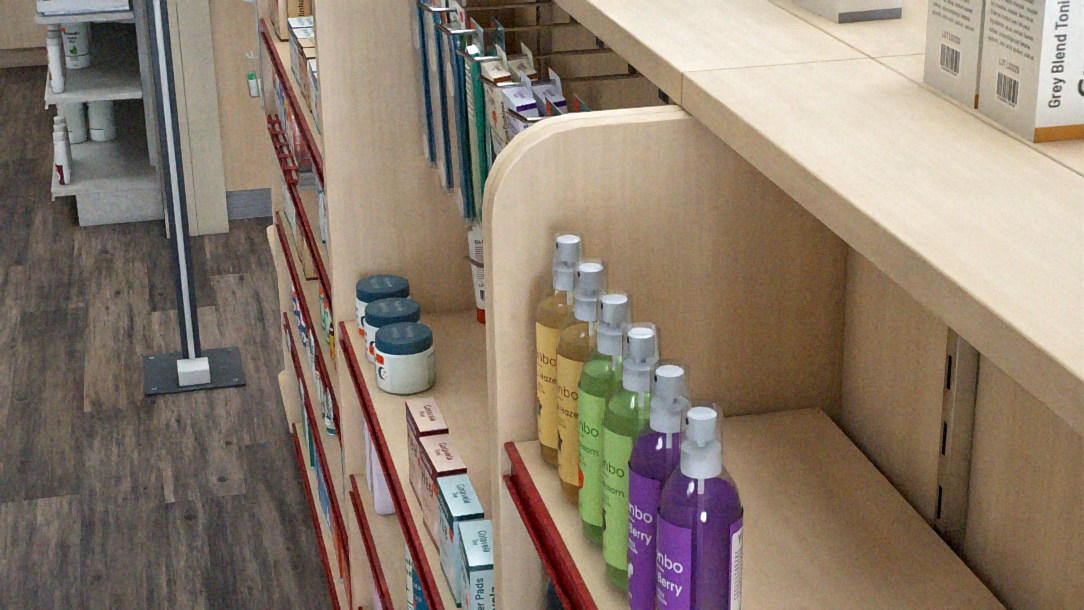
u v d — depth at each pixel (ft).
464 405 7.768
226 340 15.945
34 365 15.491
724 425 4.632
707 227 4.473
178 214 14.622
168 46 14.160
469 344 8.420
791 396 4.710
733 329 4.596
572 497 4.270
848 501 4.223
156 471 13.503
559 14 7.475
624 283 4.477
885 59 4.451
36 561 12.237
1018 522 3.799
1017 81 3.770
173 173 14.486
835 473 4.361
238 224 19.018
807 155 3.678
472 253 8.543
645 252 4.459
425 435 6.685
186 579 11.966
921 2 5.088
